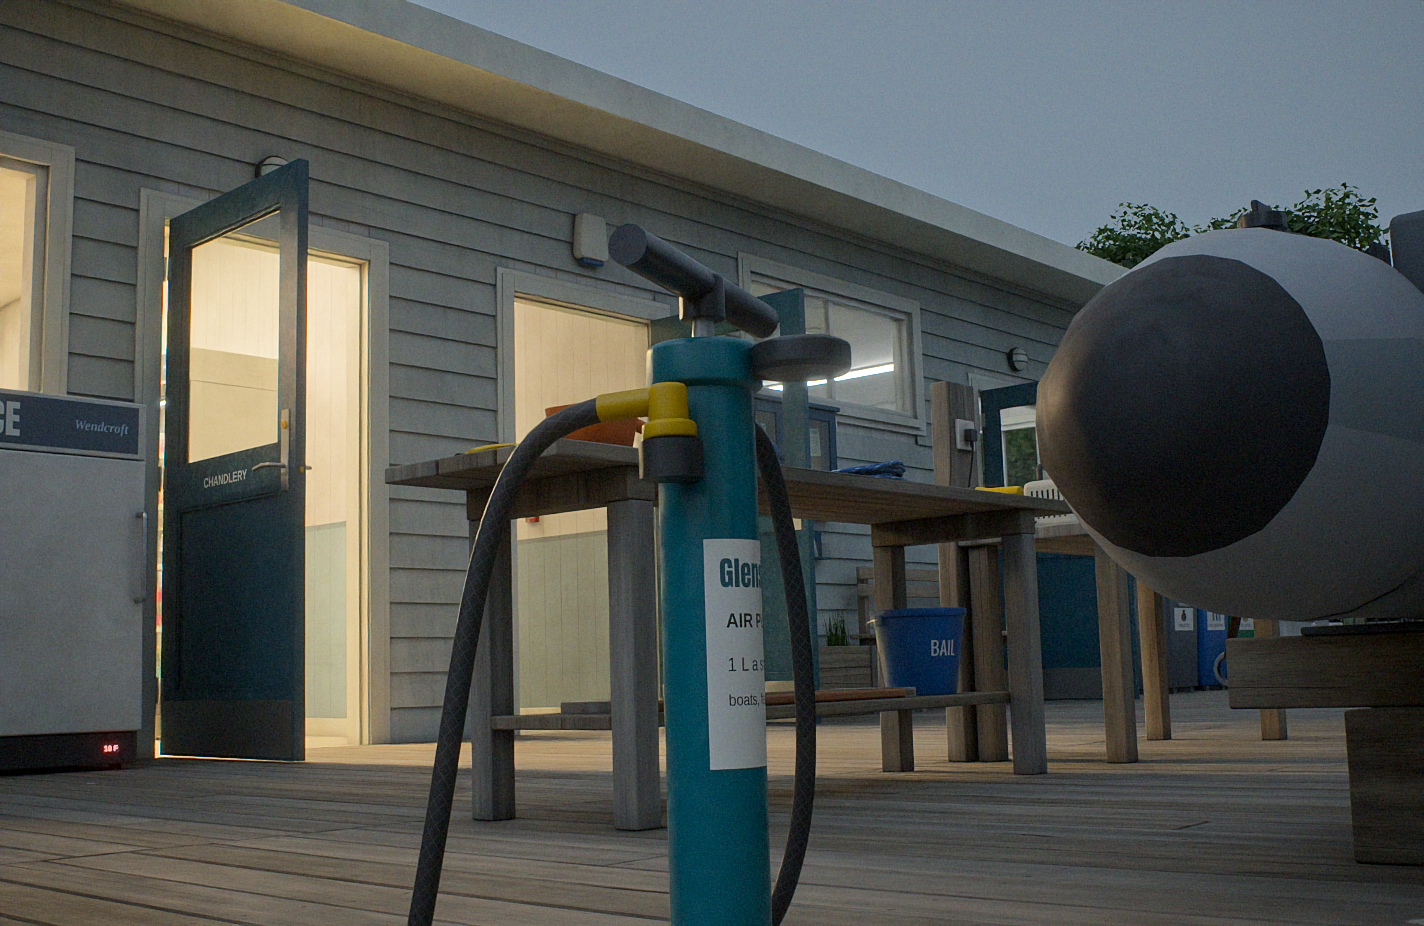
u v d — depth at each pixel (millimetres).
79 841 2626
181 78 6083
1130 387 1389
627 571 2659
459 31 6431
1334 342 1391
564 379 8669
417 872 1072
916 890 1809
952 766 3967
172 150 6017
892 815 2734
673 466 1036
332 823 2874
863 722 7320
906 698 3323
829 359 1071
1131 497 1419
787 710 3015
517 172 7400
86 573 4829
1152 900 1664
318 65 6577
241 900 1875
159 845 2549
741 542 1084
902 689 3407
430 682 6659
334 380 7659
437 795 1073
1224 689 11231
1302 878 1781
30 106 5582
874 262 9563
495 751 2868
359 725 6403
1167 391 1365
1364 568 1478
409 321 6797
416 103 6965
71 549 4801
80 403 4883
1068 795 3005
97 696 4808
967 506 3571
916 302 9843
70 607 4777
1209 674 11050
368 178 6718
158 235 5906
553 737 6643
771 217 8826
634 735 2615
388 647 6497
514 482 1094
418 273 6875
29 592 4684
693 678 1066
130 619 4922
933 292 10043
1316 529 1421
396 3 6192
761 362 1082
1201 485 1381
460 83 6857
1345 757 3734
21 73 5582
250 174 6273
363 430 6571
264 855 2365
